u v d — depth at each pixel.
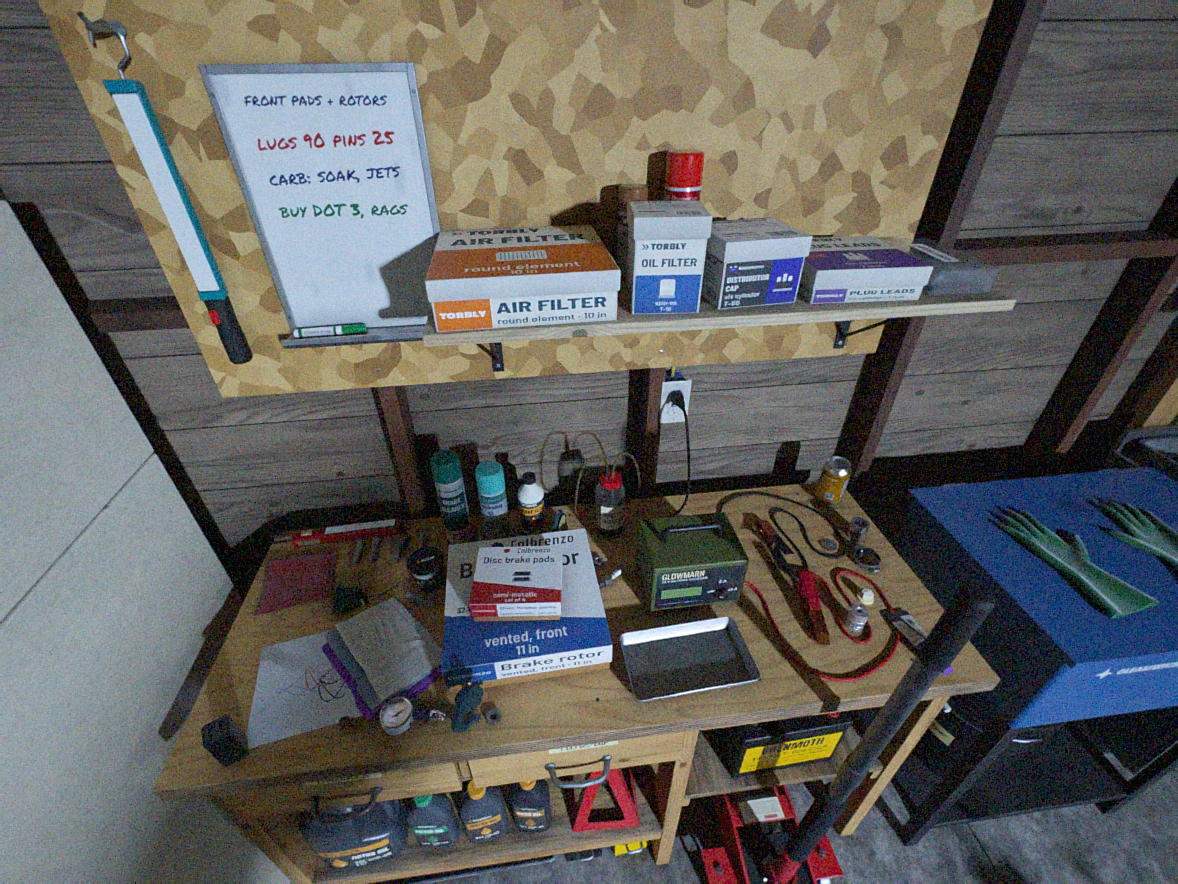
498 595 1.011
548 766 1.020
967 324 1.366
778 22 0.870
